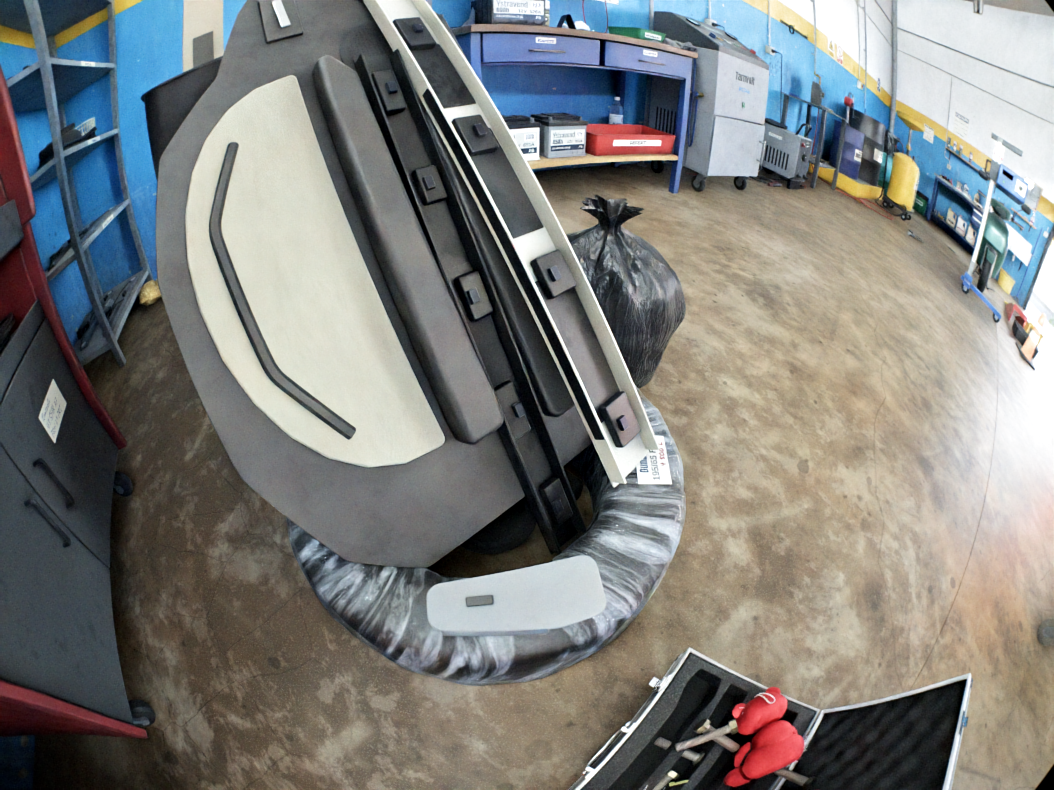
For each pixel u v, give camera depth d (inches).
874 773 6.63
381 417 19.24
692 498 31.17
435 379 19.67
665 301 32.98
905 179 104.58
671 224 69.56
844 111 122.20
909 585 21.75
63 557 12.78
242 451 15.89
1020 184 30.80
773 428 36.02
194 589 23.77
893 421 35.88
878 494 29.39
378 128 17.27
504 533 27.15
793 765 12.68
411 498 20.33
